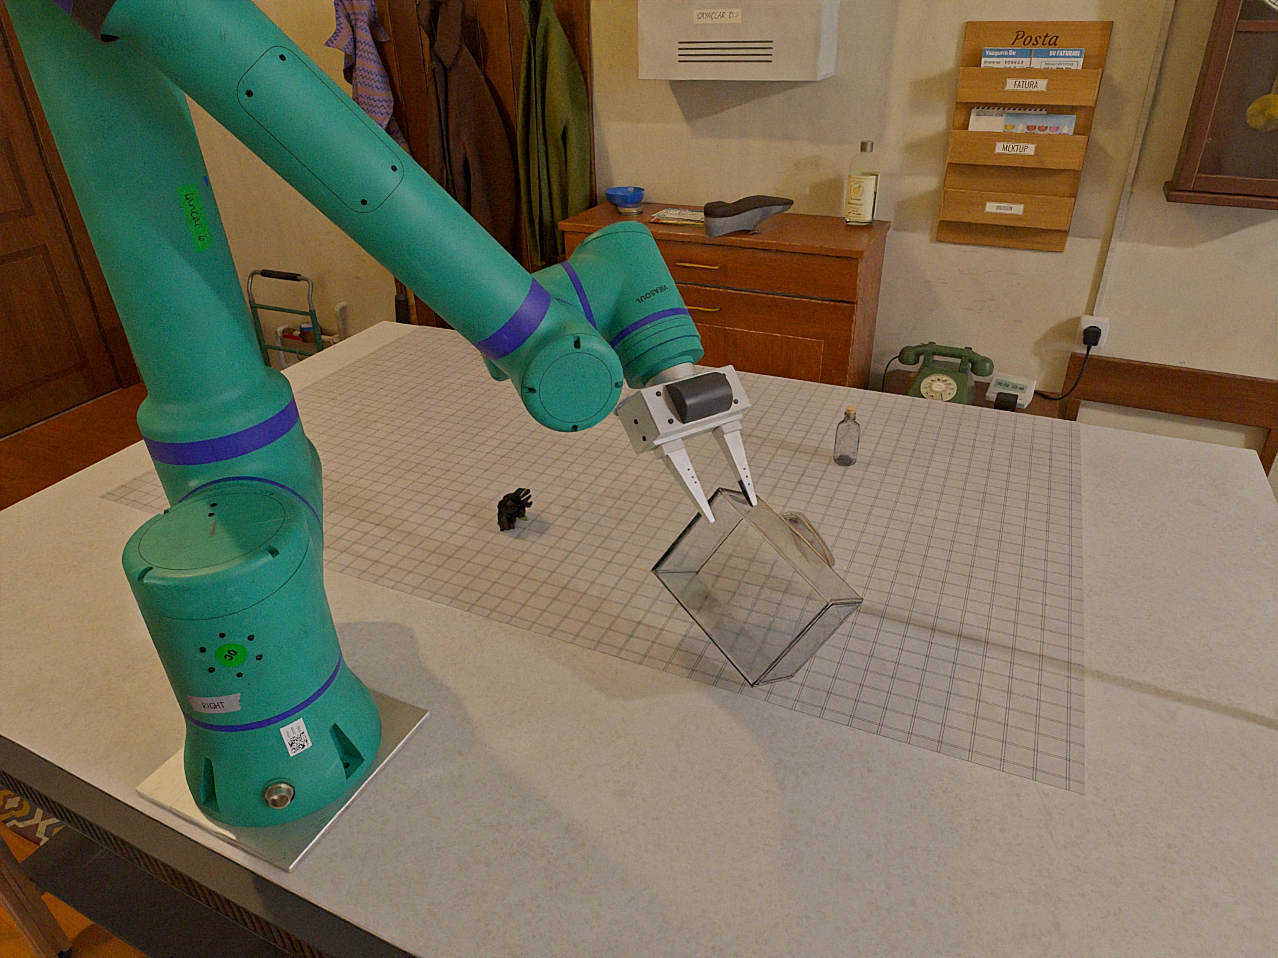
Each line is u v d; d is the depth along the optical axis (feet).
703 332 7.285
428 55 8.354
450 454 4.833
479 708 3.074
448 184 8.399
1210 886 2.342
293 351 10.261
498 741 2.932
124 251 2.413
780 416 5.129
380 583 3.763
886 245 7.210
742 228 6.820
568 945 2.277
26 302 11.650
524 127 7.747
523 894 2.416
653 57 6.837
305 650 2.514
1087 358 6.706
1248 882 2.346
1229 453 4.552
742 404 3.028
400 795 2.739
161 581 2.222
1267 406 6.325
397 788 2.764
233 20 1.916
